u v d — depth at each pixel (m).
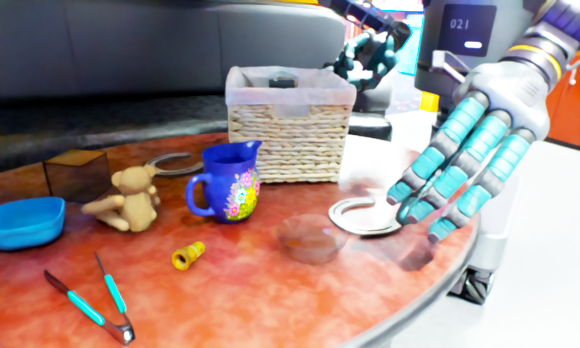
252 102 0.734
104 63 1.759
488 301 1.288
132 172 0.580
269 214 0.701
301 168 0.815
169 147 1.005
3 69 1.574
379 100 1.837
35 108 1.626
